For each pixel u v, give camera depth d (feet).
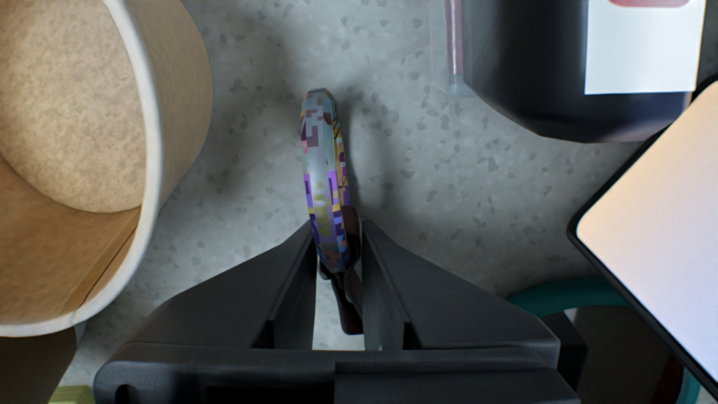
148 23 0.291
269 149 0.472
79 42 0.408
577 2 0.174
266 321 0.225
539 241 0.510
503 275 0.526
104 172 0.456
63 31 0.404
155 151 0.262
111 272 0.324
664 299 0.329
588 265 0.522
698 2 0.165
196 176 0.482
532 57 0.195
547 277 0.527
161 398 0.180
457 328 0.217
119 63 0.416
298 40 0.434
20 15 0.398
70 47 0.410
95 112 0.433
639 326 0.523
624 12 0.168
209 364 0.179
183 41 0.361
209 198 0.491
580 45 0.178
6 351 0.376
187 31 0.384
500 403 0.164
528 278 0.528
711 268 0.310
